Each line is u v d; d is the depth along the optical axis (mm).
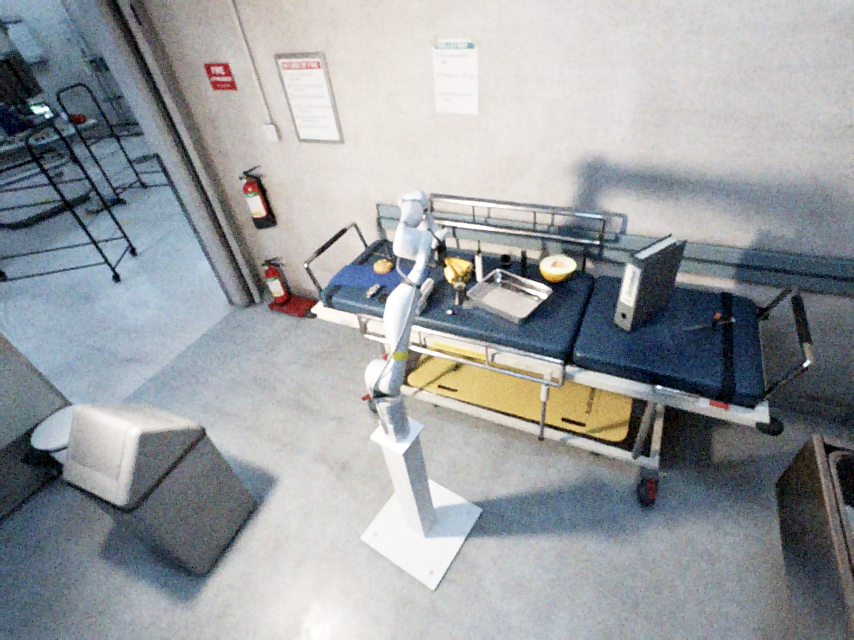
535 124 1935
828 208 1672
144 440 1556
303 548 2004
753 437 2197
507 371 1839
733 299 1837
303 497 2198
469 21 1795
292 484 2260
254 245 3357
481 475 2193
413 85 2060
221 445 2494
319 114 2372
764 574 1744
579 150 1924
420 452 1663
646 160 1834
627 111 1753
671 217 1932
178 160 2769
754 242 1852
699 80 1597
